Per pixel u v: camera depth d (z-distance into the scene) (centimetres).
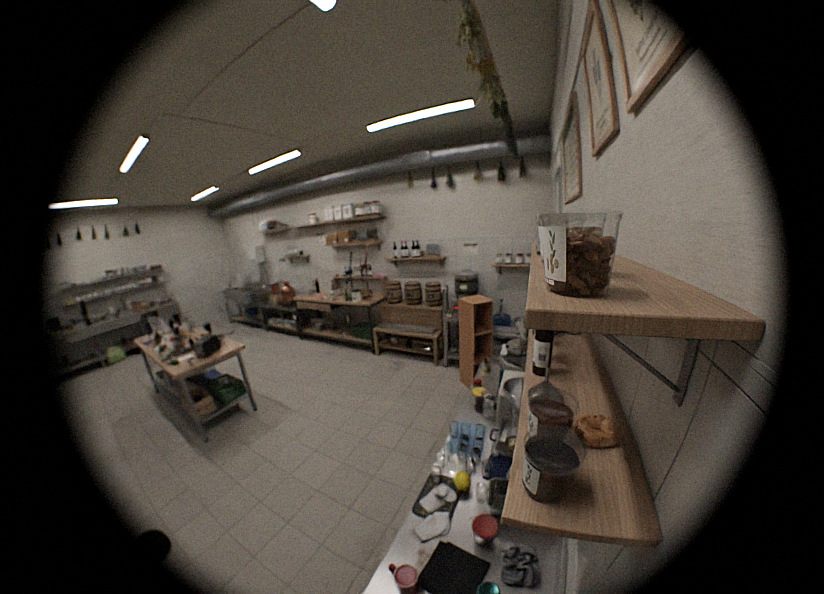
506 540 78.1
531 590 58.5
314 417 270.1
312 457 213.8
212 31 96.4
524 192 325.1
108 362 379.4
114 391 287.5
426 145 363.2
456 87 200.9
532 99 218.8
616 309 22.0
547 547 72.2
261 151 308.0
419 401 293.0
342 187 444.6
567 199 151.8
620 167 56.6
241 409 279.9
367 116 250.7
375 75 175.8
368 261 456.7
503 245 353.5
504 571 65.6
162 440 212.7
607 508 29.4
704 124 21.5
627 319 20.7
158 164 261.3
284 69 150.2
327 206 450.6
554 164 251.5
